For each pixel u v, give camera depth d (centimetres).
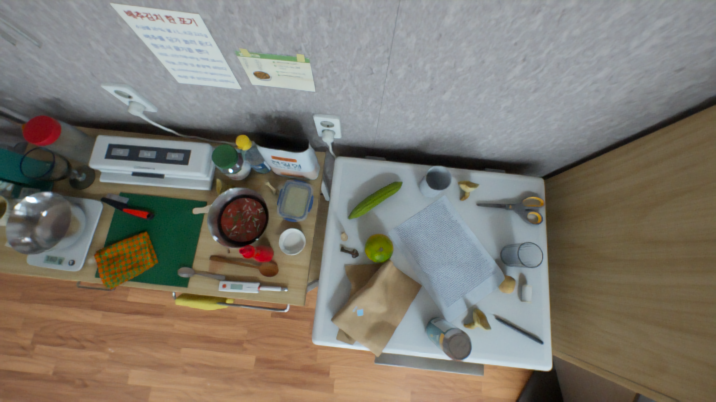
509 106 64.3
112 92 75.0
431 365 78.0
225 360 154.3
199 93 72.9
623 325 66.9
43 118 81.4
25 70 71.1
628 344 65.2
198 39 53.9
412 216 84.6
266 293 86.1
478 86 58.7
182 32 52.6
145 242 87.5
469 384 153.0
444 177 81.4
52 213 88.2
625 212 69.4
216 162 82.4
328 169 121.5
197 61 60.2
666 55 46.3
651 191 63.7
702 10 38.6
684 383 53.8
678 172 58.7
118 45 58.2
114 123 97.7
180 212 91.0
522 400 150.0
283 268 87.8
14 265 87.2
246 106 76.8
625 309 66.8
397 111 71.3
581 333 78.5
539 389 151.2
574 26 43.0
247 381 152.2
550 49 47.6
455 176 87.6
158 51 58.4
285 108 75.7
